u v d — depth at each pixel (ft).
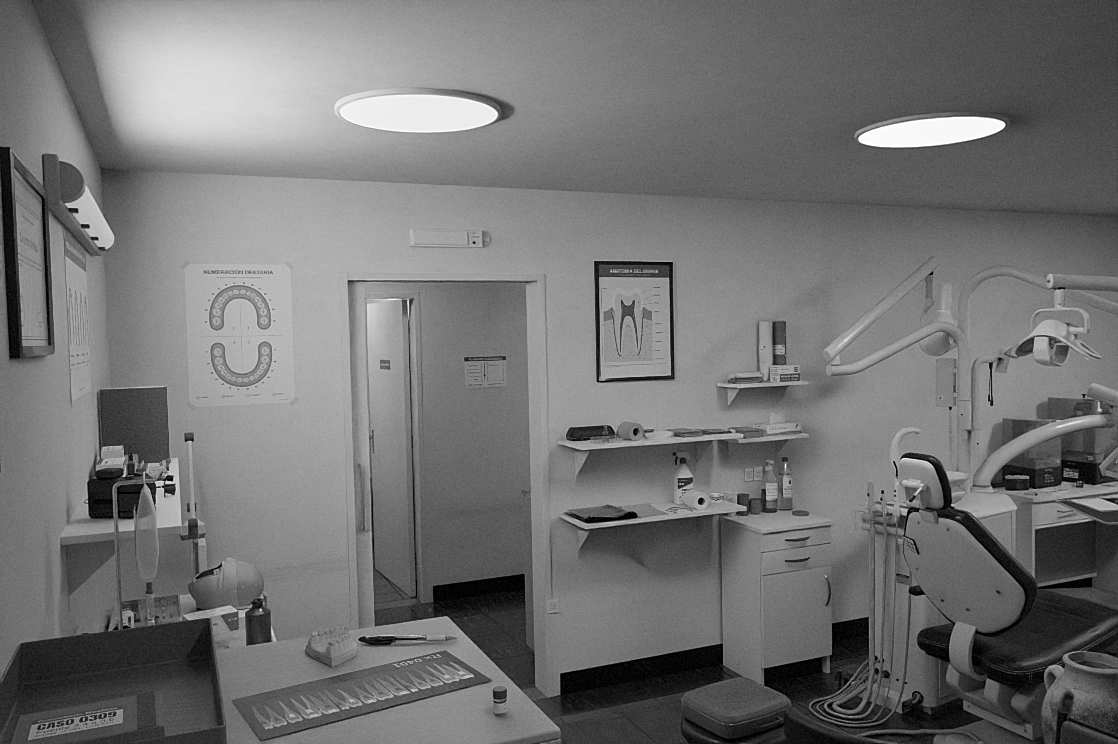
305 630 12.896
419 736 3.377
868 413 16.861
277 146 10.540
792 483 16.218
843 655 16.001
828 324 16.423
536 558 14.631
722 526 15.520
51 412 6.067
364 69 7.585
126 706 3.195
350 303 13.179
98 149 10.494
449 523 19.838
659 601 15.201
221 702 3.244
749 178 13.488
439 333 19.608
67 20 6.286
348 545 13.080
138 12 6.163
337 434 12.985
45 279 5.836
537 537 14.555
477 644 16.978
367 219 13.055
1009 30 6.934
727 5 6.270
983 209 17.726
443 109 8.800
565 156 11.506
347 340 12.978
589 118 9.492
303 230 12.705
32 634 4.946
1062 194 15.883
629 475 14.896
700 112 9.334
